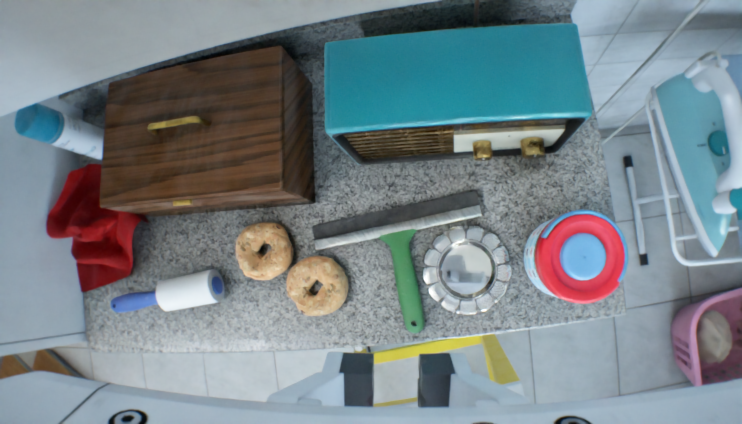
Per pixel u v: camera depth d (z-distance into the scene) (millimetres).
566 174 638
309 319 672
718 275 1351
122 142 605
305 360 1550
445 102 485
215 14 89
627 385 1362
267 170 561
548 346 1426
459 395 118
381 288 661
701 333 1260
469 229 642
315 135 706
